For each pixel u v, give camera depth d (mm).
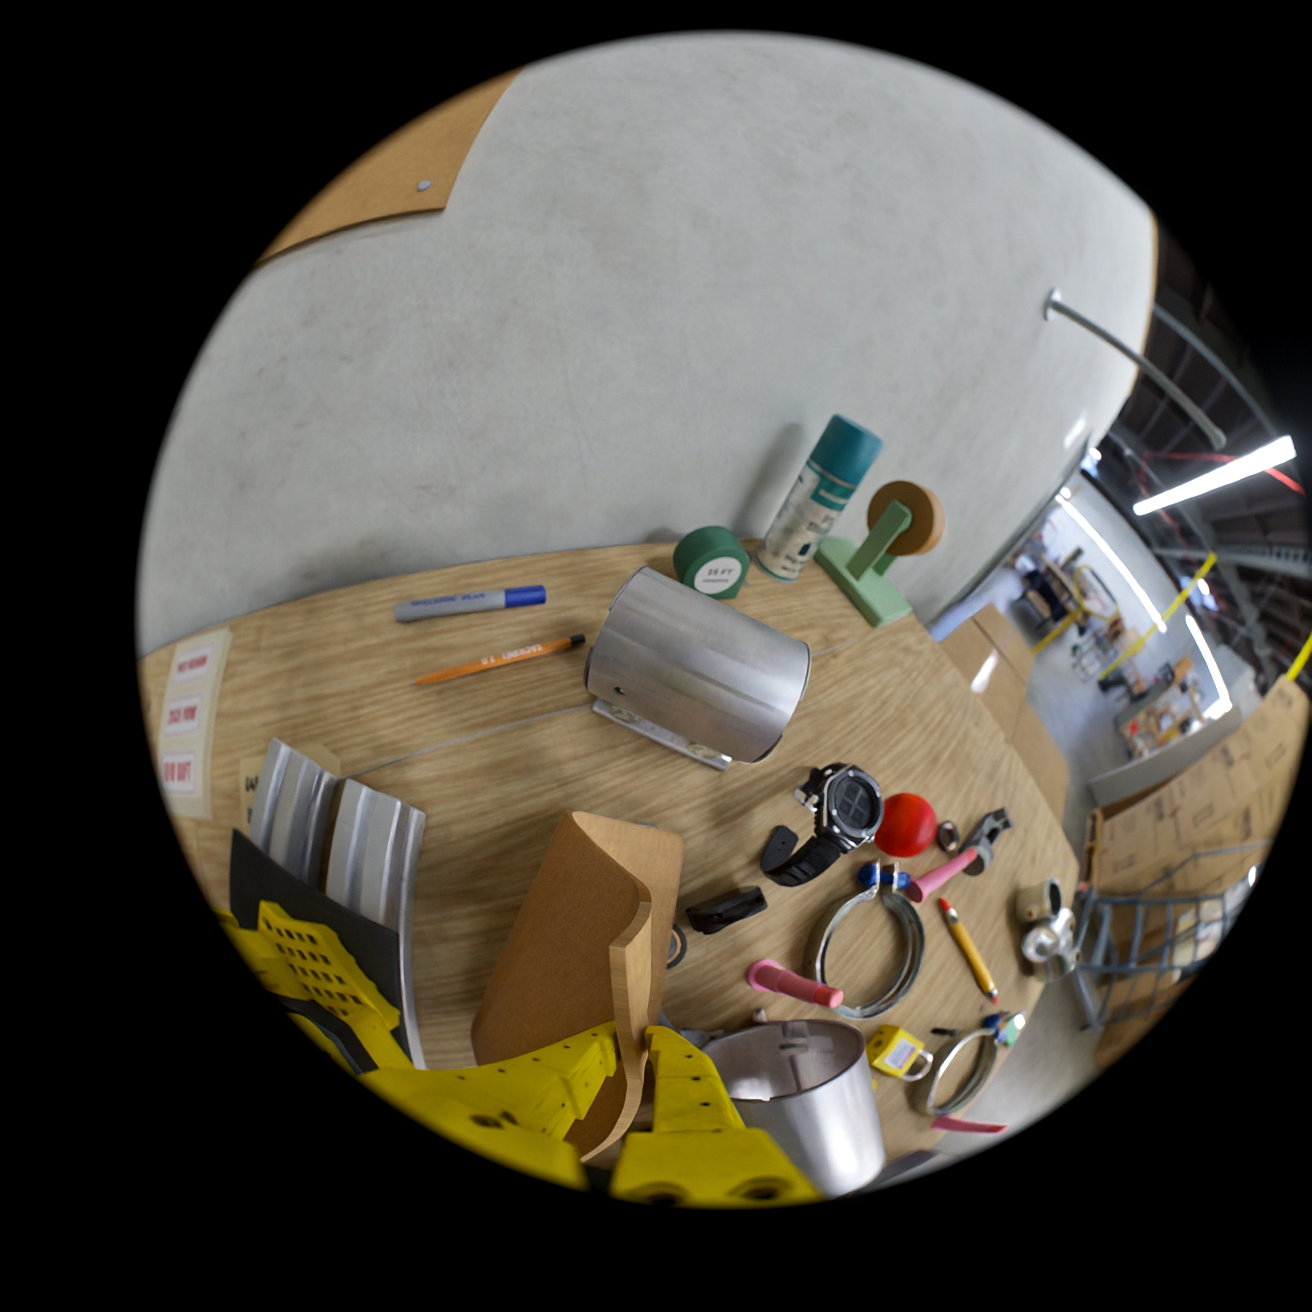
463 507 244
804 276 214
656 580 187
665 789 217
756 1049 89
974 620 1394
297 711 116
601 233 129
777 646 186
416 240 61
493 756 183
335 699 142
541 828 168
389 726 157
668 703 173
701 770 236
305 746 109
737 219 151
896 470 558
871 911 193
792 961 156
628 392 251
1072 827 1568
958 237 185
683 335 229
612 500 335
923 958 154
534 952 83
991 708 956
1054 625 5300
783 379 310
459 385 167
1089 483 8721
